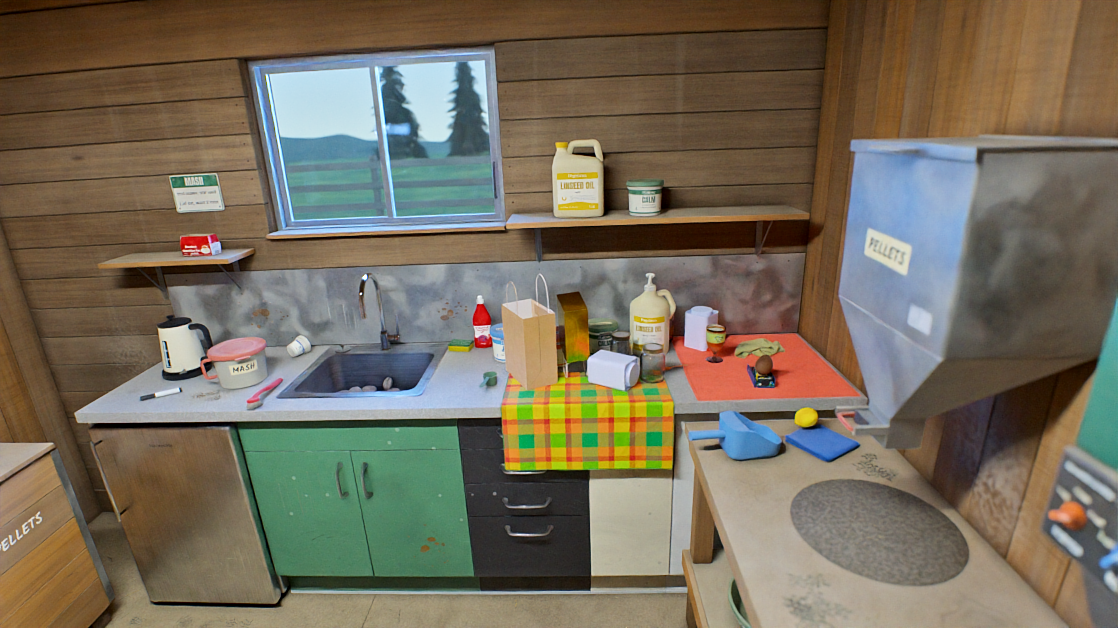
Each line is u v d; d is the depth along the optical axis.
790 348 2.245
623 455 1.917
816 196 2.180
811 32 2.029
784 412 1.894
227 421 2.007
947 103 1.380
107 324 2.508
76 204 2.329
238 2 2.057
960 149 0.897
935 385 1.065
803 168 2.188
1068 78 1.024
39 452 1.873
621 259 2.328
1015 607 1.096
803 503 1.438
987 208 0.892
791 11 2.008
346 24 2.072
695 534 1.916
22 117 2.216
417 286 2.395
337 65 2.217
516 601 2.236
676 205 2.251
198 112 2.192
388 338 2.387
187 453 1.983
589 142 2.051
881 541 1.292
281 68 2.226
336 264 2.379
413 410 1.893
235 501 2.045
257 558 2.129
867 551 1.265
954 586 1.158
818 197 2.162
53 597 1.910
